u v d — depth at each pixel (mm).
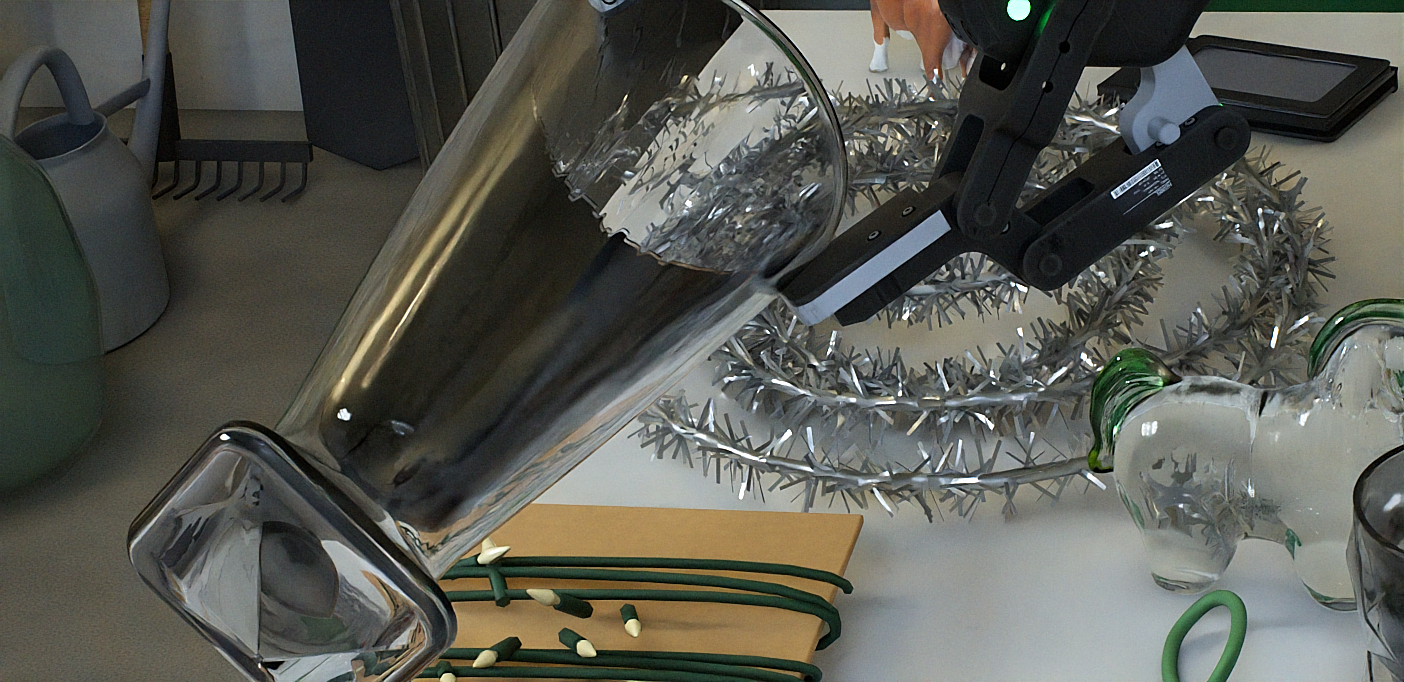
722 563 1023
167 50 3434
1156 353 1157
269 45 3625
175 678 2510
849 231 674
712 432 1127
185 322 3139
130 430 2928
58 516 2785
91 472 2857
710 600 1005
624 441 1188
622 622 1015
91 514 2782
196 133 3619
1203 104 671
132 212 3087
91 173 3047
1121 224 665
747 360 1198
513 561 1037
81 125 3144
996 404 1138
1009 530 1097
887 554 1090
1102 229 664
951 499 1122
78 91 3100
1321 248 1234
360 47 3416
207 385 3000
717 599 1004
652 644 1001
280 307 3149
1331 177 1347
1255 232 1261
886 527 1108
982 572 1073
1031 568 1072
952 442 1161
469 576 1031
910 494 1092
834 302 656
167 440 2901
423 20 2941
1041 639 1030
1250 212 1270
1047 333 1178
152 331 3127
